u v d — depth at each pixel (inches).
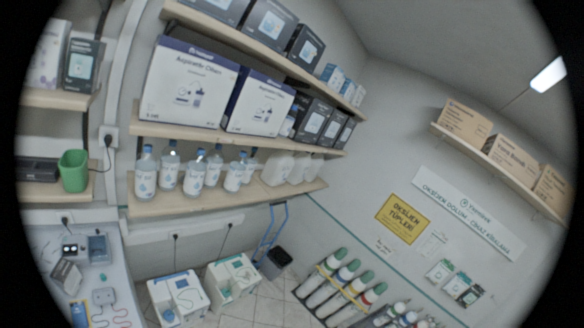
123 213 27.87
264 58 26.37
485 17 14.02
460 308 32.94
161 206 24.05
